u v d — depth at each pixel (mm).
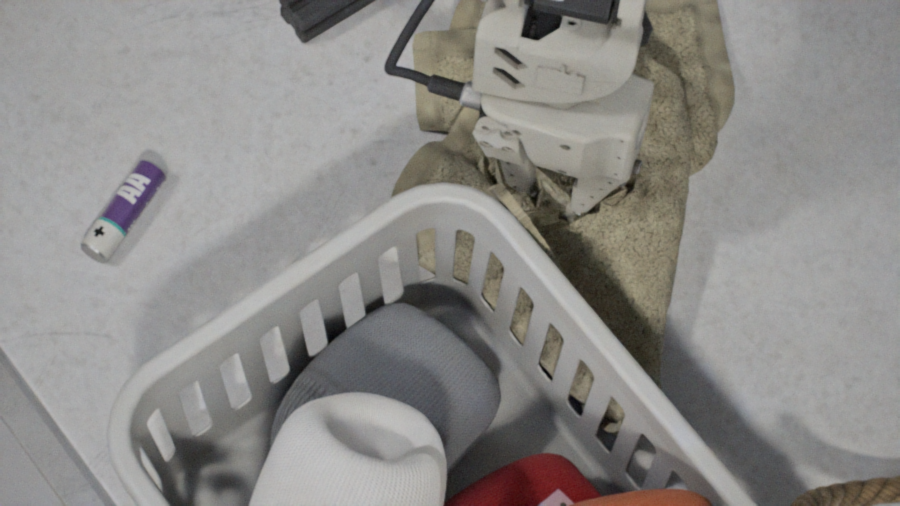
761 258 1090
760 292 1083
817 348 1073
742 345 1073
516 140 1010
